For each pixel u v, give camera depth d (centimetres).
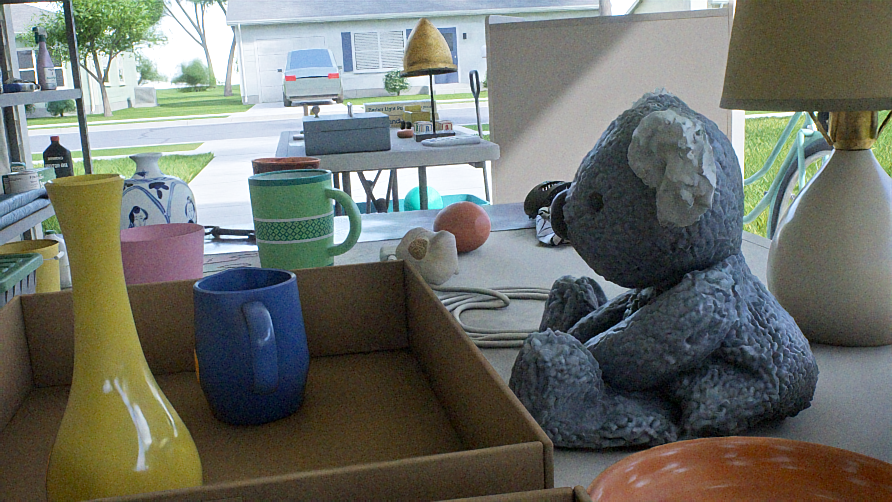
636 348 49.3
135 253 70.9
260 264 103.8
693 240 48.5
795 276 64.9
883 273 61.8
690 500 41.9
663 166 46.4
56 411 58.4
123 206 78.4
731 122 272.1
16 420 57.2
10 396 57.5
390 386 59.9
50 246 340.4
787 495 41.7
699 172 44.6
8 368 57.7
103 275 37.3
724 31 267.3
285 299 53.8
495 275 92.3
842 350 63.9
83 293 37.3
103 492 36.8
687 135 44.2
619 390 51.1
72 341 62.9
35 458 51.1
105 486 36.9
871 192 63.1
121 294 38.0
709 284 48.5
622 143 49.4
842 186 63.9
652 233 48.8
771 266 67.7
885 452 47.5
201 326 53.5
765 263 91.2
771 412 48.8
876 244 62.0
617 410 49.3
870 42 56.0
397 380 61.0
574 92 289.6
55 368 63.1
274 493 31.6
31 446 52.9
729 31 266.7
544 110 294.9
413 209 400.5
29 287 309.1
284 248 93.0
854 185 63.6
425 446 50.1
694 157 44.6
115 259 37.7
